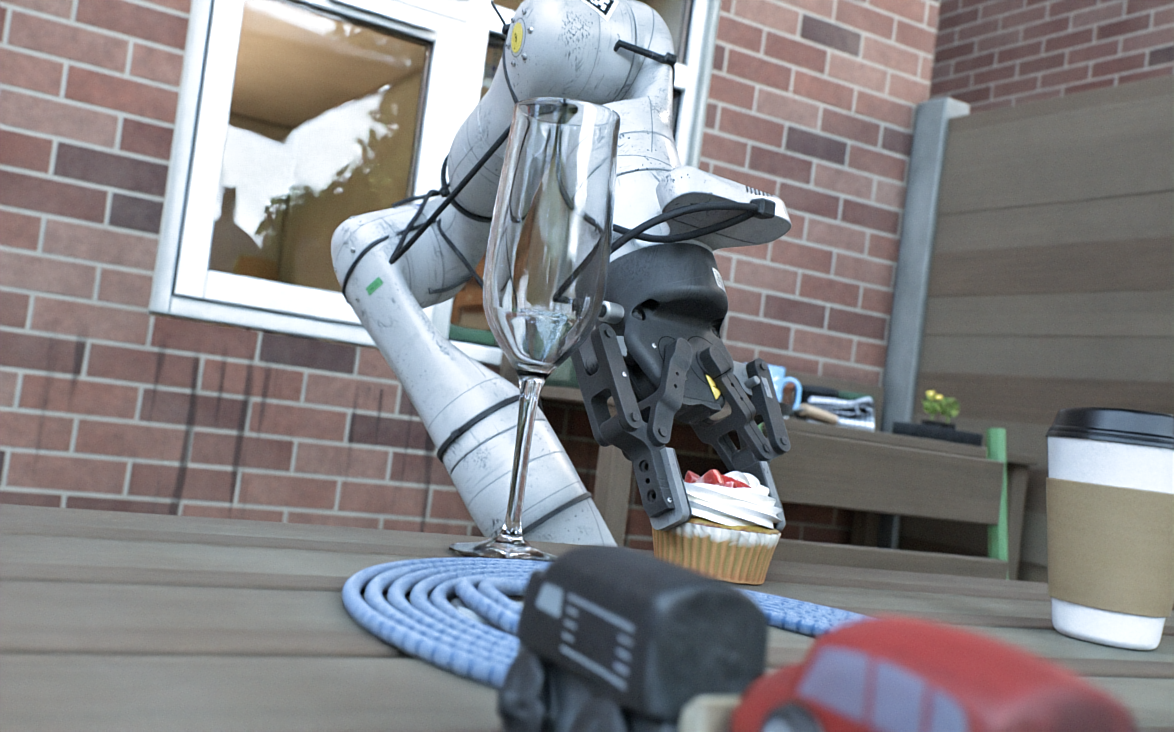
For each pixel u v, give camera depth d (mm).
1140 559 523
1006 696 136
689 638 200
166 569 398
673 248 622
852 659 154
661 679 198
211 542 473
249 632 318
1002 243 2952
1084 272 2740
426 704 268
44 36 2191
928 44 3260
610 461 2202
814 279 3090
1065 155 2827
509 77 731
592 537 876
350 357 2485
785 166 3035
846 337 3146
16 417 2181
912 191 3211
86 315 2234
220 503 2361
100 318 2246
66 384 2220
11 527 446
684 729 180
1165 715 385
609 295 627
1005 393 2883
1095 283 2711
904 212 3226
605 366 579
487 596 372
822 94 3087
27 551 399
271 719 241
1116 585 526
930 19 3261
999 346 2919
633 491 2836
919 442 2547
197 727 229
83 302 2231
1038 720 136
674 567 213
